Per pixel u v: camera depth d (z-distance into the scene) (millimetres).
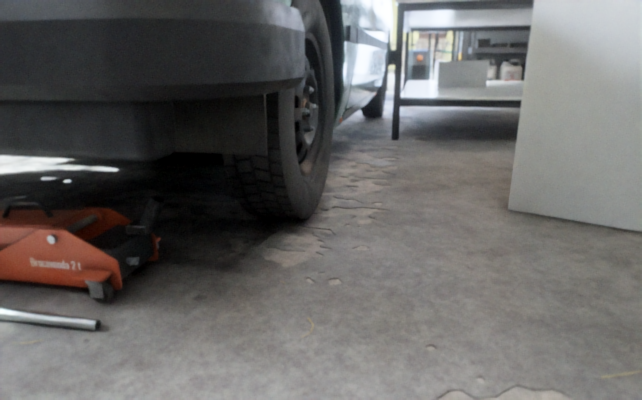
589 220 1178
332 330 723
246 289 855
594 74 1091
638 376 614
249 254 1009
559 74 1134
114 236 864
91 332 722
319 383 605
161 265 958
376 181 1609
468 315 763
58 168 1840
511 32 4342
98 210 929
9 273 857
